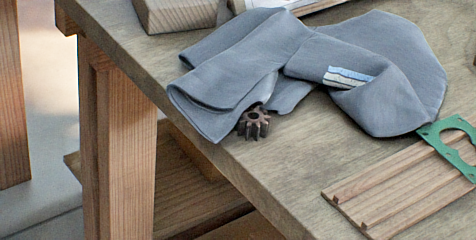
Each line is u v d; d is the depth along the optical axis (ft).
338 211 2.455
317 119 2.797
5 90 5.678
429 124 2.722
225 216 5.397
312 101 2.874
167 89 2.784
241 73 2.825
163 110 2.913
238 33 3.038
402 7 3.470
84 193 4.509
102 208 4.342
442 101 2.939
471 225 2.456
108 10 3.217
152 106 3.991
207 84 2.787
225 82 2.809
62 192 6.294
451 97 2.980
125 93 3.819
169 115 2.886
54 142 6.741
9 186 6.252
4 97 5.709
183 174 5.563
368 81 2.738
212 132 2.655
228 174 2.671
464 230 2.436
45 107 7.088
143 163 4.203
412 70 2.987
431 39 3.288
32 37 7.918
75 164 5.532
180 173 5.568
